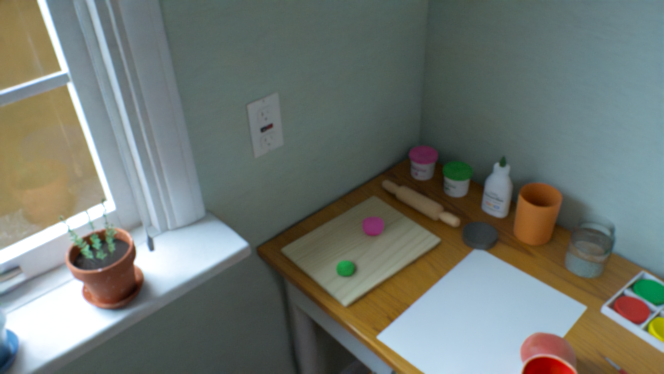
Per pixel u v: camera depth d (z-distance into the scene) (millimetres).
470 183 1321
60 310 865
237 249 959
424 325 999
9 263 883
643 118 982
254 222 1153
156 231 1003
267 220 1177
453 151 1361
